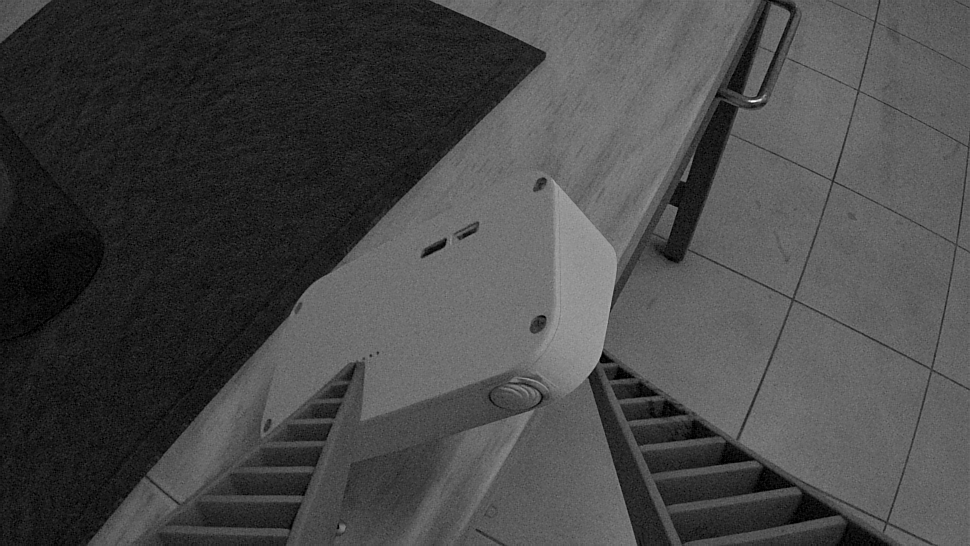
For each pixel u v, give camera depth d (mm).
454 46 348
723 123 947
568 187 305
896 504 1042
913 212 1331
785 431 1129
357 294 194
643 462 116
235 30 369
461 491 244
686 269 1296
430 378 153
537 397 143
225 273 289
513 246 160
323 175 311
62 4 410
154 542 100
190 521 109
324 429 140
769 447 1118
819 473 1087
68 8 406
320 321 199
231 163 319
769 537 91
